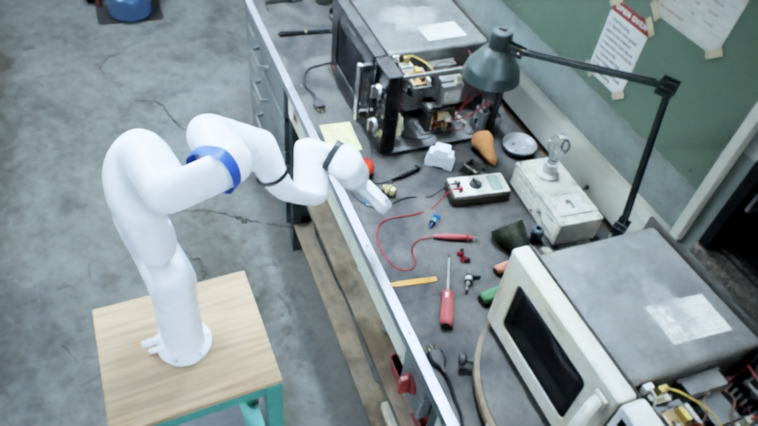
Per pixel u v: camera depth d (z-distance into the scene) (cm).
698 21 138.6
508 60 155.9
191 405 136.9
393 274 155.3
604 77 169.0
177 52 377.4
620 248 127.3
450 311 145.4
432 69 172.7
